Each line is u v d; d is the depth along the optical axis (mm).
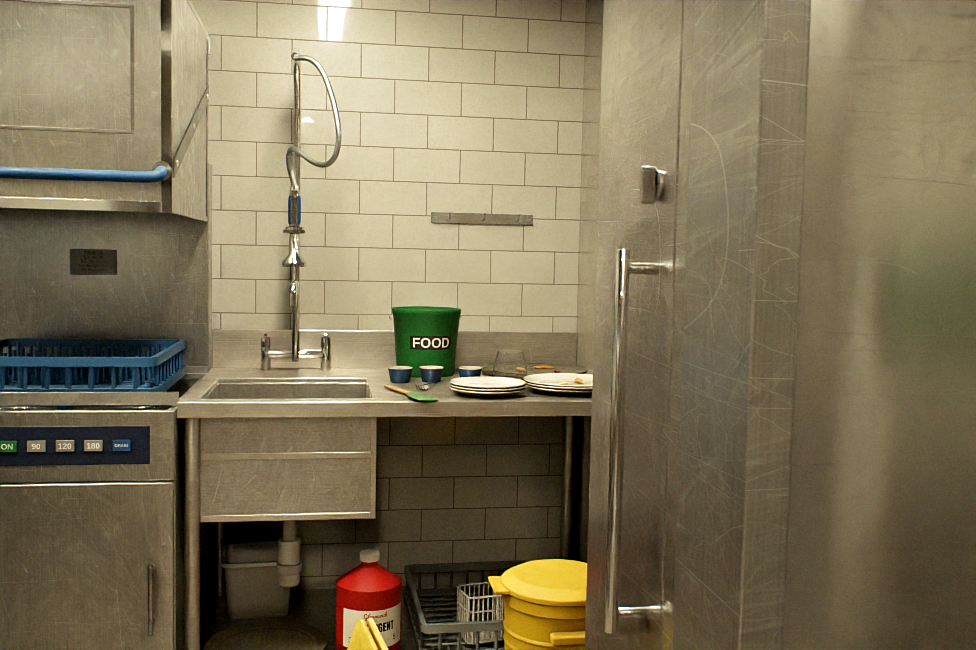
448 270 3061
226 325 2962
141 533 2251
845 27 576
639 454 1092
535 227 3096
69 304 2799
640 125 1100
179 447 2326
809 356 588
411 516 3100
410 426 3078
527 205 3087
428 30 2996
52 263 2783
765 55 563
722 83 619
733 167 601
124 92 2169
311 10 2934
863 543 603
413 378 2806
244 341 2961
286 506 2380
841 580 602
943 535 612
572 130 3092
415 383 2697
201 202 2702
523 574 2151
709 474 634
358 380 2795
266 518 2372
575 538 3130
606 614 1052
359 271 3016
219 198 2931
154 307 2838
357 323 3027
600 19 2897
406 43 2988
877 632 609
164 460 2247
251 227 2953
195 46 2553
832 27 575
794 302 577
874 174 586
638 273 1030
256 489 2366
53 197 2161
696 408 658
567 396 2507
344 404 2340
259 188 2948
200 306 2859
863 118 582
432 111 3016
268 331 2970
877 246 590
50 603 2229
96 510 2231
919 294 597
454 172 3041
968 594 618
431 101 3013
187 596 2336
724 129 615
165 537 2260
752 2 576
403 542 3102
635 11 1122
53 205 2159
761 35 564
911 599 611
